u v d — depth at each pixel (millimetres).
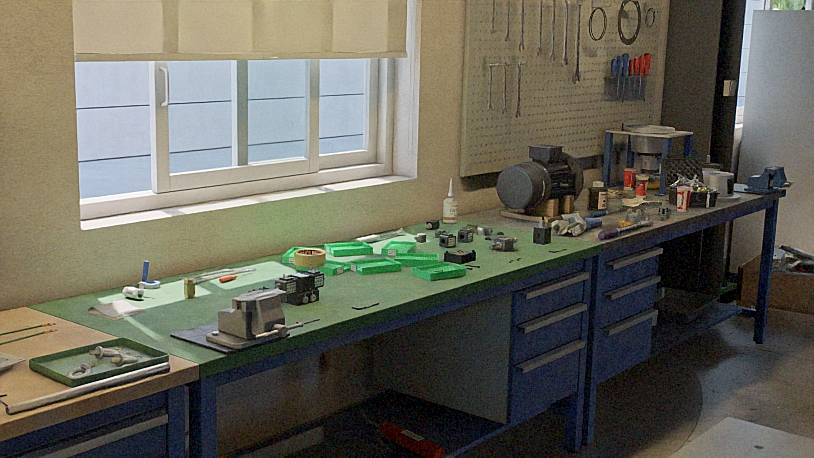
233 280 3351
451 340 3893
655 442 4342
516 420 3809
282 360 2815
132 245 3276
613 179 5704
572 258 3903
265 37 3647
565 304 3969
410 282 3385
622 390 4951
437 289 3305
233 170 3735
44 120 2978
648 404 4777
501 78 4683
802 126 6689
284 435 3844
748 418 4642
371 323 3032
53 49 2969
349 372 4191
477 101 4608
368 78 4297
